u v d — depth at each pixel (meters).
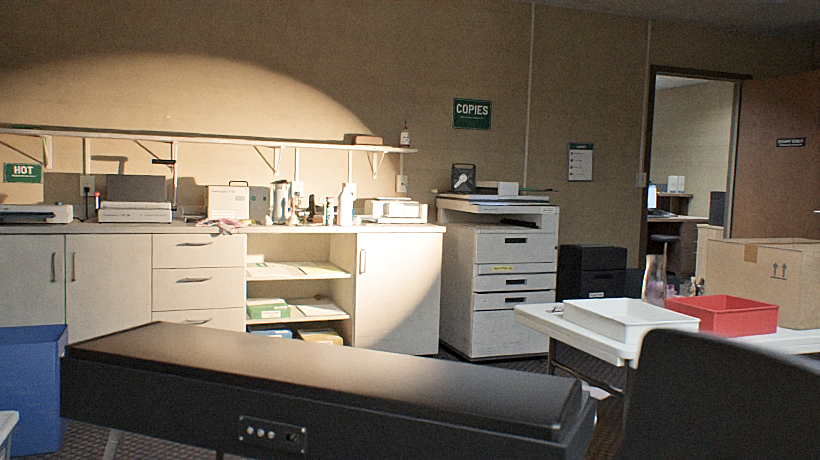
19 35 3.562
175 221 3.646
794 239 2.421
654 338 0.588
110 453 1.471
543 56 4.752
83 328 3.231
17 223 3.235
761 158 5.286
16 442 2.643
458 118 4.542
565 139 4.881
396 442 1.151
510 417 1.088
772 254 2.098
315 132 4.189
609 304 2.134
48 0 3.598
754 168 5.344
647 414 0.584
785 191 5.096
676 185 8.392
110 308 3.267
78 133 3.462
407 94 4.395
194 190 3.951
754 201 5.344
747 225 5.404
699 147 8.248
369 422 1.169
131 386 1.369
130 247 3.277
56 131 3.425
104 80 3.727
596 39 4.905
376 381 1.253
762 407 0.461
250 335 1.570
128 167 3.809
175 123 3.881
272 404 1.243
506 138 4.698
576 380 1.293
